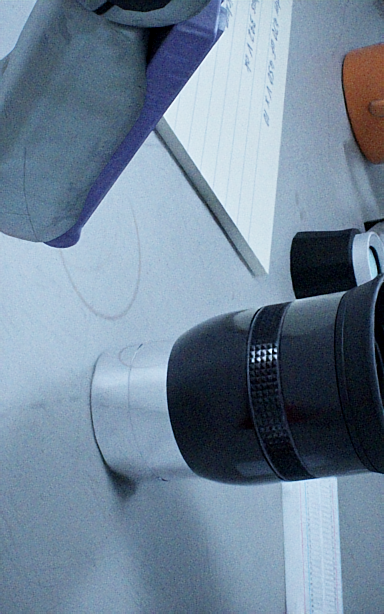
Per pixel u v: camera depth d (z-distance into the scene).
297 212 0.693
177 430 0.443
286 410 0.423
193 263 0.559
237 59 0.631
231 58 0.624
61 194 0.122
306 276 0.664
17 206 0.124
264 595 0.570
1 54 0.440
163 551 0.489
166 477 0.462
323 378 0.418
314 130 0.744
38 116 0.114
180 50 0.105
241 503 0.564
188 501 0.516
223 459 0.439
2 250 0.422
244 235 0.601
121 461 0.458
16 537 0.401
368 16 0.907
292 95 0.719
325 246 0.667
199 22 0.104
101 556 0.447
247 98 0.635
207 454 0.440
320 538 0.623
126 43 0.104
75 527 0.434
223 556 0.538
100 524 0.450
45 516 0.418
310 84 0.753
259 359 0.430
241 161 0.613
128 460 0.456
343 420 0.417
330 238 0.670
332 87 0.793
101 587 0.443
